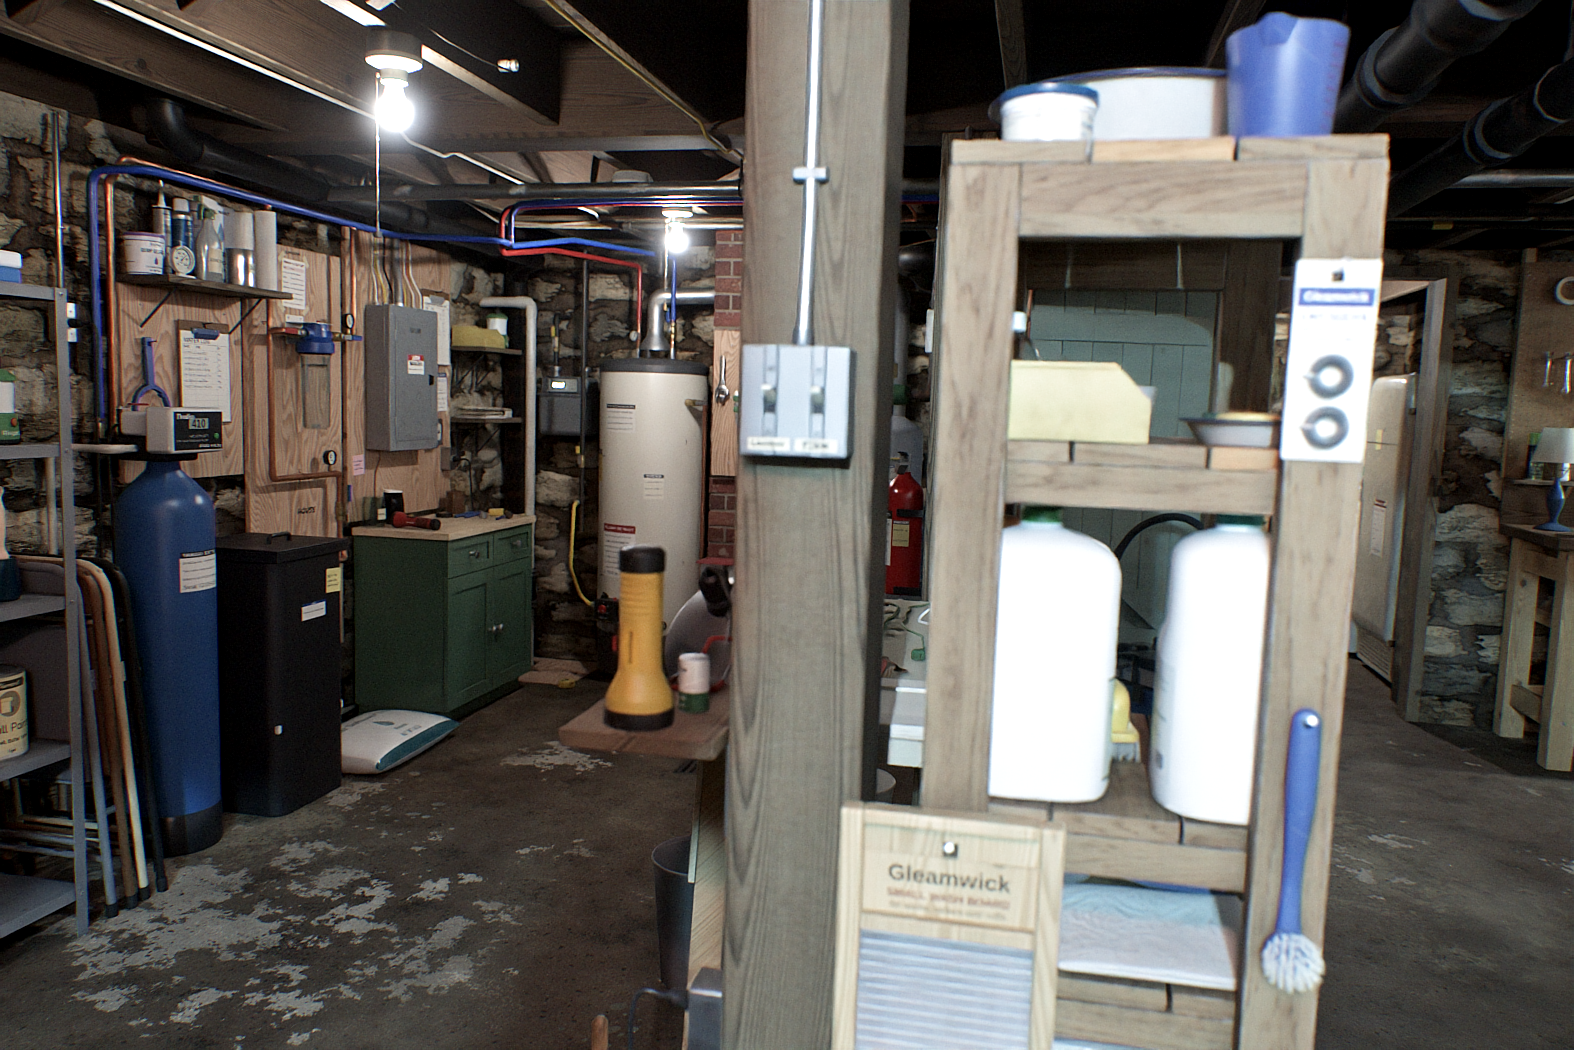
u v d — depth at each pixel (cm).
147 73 286.7
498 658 494.5
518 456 586.9
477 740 446.4
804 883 121.2
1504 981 279.7
